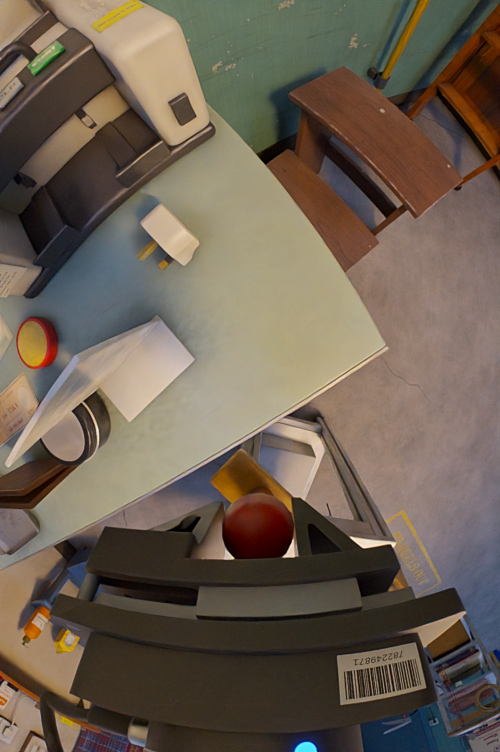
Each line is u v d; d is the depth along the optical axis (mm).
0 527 354
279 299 249
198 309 255
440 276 906
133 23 68
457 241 865
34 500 213
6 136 100
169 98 135
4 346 275
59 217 209
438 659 1048
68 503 321
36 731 363
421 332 962
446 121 721
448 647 1037
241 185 226
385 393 1024
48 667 677
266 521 88
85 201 214
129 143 198
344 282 241
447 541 1181
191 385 272
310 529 101
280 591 55
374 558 57
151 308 257
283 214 230
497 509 1126
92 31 68
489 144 506
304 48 345
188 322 258
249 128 606
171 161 211
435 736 1154
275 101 525
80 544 1328
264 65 375
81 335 267
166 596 62
